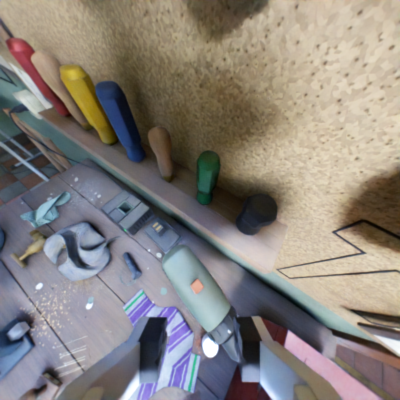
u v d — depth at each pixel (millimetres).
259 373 64
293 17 68
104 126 201
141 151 203
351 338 337
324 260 179
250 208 127
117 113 150
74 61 191
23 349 321
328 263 180
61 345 336
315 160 106
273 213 123
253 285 429
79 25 145
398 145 78
